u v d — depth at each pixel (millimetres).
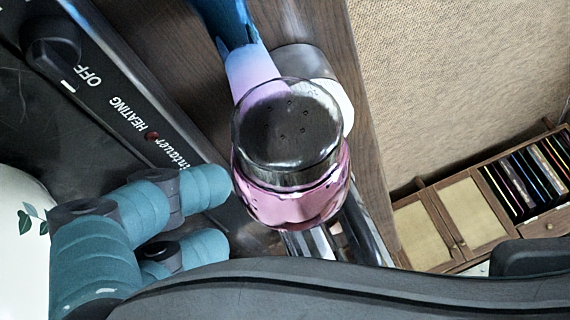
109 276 77
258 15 329
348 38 378
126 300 63
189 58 338
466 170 2877
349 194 421
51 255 91
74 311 68
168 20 306
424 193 2882
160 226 120
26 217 257
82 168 315
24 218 255
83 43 243
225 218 444
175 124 322
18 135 273
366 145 523
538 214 2916
